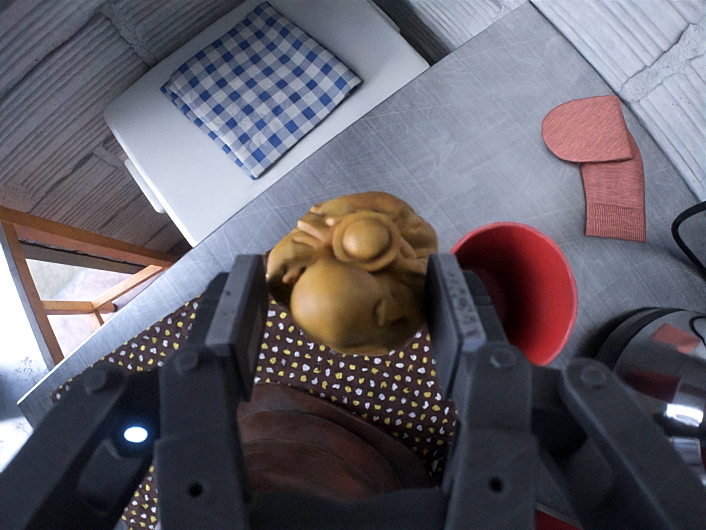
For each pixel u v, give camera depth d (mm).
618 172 380
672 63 313
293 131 541
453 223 378
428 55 679
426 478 338
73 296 1224
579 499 75
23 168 564
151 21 522
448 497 72
